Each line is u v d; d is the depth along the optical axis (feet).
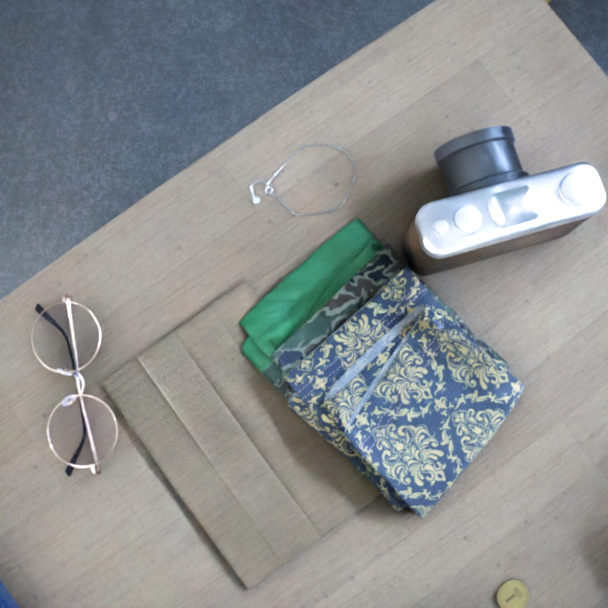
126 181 4.885
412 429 2.018
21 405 2.104
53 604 2.036
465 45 2.240
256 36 5.011
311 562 2.054
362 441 1.993
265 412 2.090
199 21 5.024
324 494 2.062
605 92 2.224
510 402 2.049
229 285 2.148
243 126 4.932
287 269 2.154
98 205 4.865
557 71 2.231
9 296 2.143
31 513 2.067
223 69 4.981
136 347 2.126
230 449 2.077
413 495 2.002
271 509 2.057
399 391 2.028
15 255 4.824
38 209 4.862
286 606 2.039
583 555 2.056
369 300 2.083
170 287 2.147
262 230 2.168
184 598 2.040
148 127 4.930
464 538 2.063
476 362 2.023
